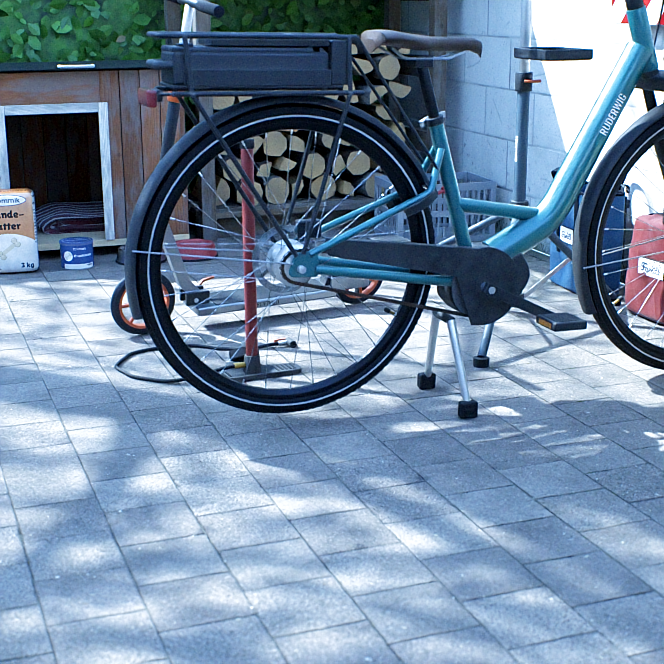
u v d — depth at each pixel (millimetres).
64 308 3887
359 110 2686
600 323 3071
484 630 1912
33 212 4324
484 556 2163
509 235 2895
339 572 2105
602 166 2955
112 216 4607
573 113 4371
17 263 4347
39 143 5098
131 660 1829
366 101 5157
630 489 2451
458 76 5205
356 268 2739
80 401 2994
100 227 4792
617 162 2957
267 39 2537
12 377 3185
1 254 4324
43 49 5176
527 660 1825
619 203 3919
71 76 4436
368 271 2744
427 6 5426
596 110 2906
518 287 2898
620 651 1848
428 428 2800
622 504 2380
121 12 5251
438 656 1837
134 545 2210
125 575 2096
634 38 2902
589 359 3321
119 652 1852
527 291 3774
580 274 3001
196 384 2714
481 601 2002
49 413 2909
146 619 1949
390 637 1891
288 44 2554
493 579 2077
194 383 2713
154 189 2561
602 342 3482
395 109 5593
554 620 1940
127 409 2936
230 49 2514
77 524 2300
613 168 2958
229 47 2515
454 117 5280
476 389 3074
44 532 2267
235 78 2520
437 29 5043
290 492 2443
